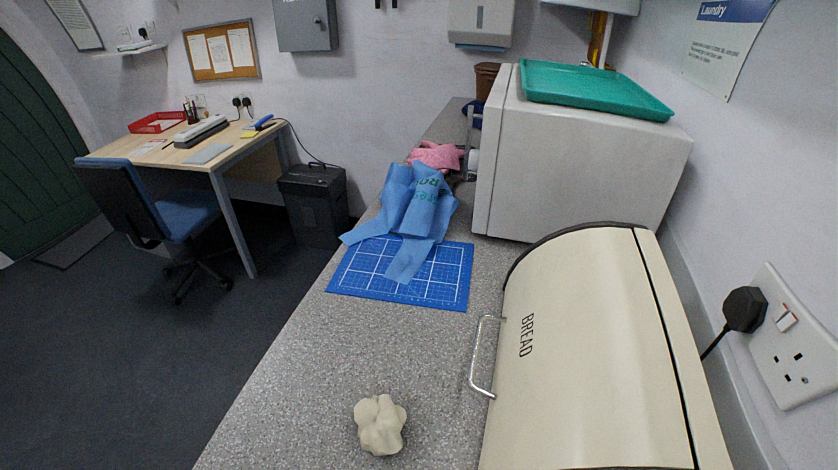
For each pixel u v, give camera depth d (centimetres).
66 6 167.7
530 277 46.2
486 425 37.9
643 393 25.6
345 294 56.3
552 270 43.3
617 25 103.6
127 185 115.1
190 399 127.2
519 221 63.1
